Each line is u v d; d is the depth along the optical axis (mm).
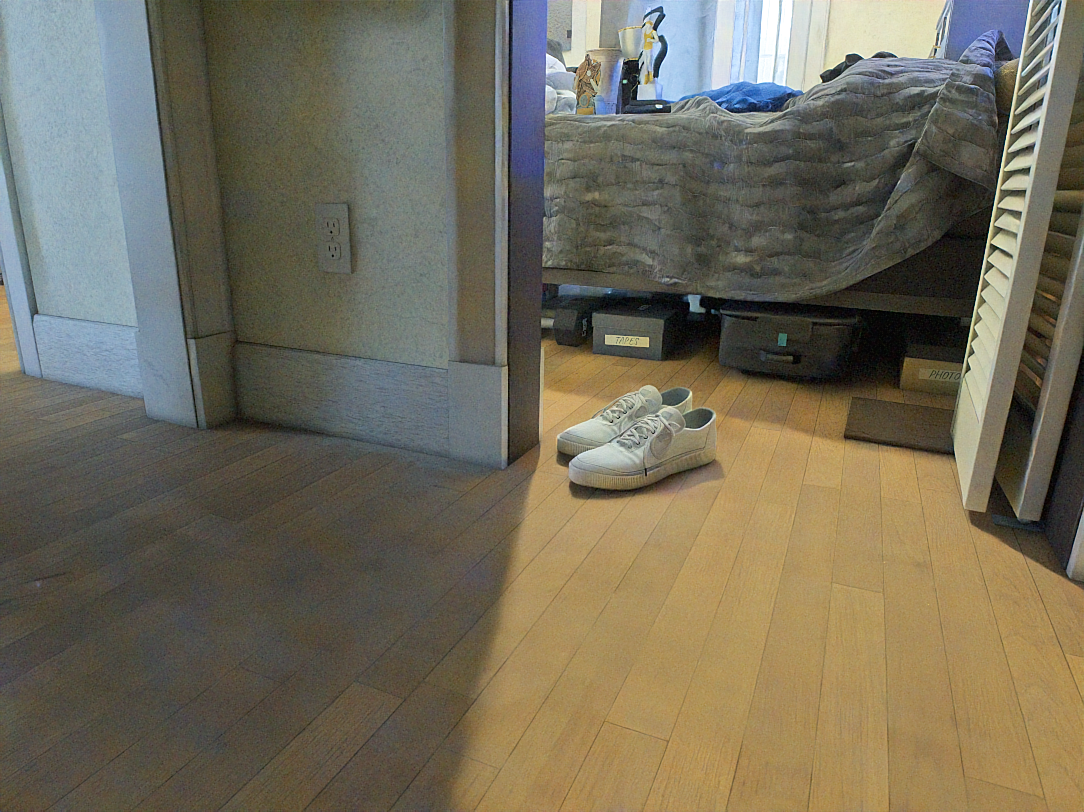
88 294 1491
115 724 593
